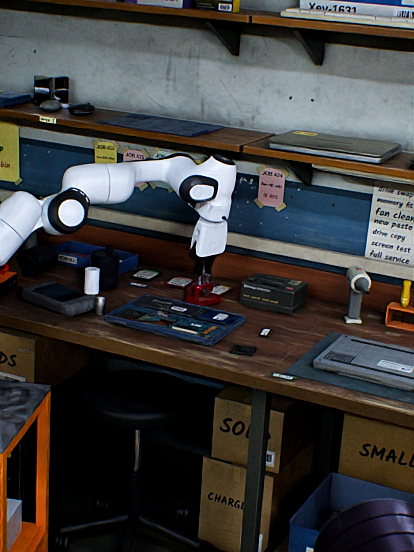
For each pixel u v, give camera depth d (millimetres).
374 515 881
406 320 3144
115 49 3405
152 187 3469
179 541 3170
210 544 3276
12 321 2967
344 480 3165
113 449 3816
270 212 3310
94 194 2791
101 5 3079
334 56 3094
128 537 3121
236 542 3225
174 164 2974
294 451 3245
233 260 3382
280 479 3154
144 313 3001
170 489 3602
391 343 2952
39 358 3258
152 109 3401
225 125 3302
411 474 3100
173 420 2995
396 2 2918
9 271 3349
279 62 3173
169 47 3319
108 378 3168
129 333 2897
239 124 3281
